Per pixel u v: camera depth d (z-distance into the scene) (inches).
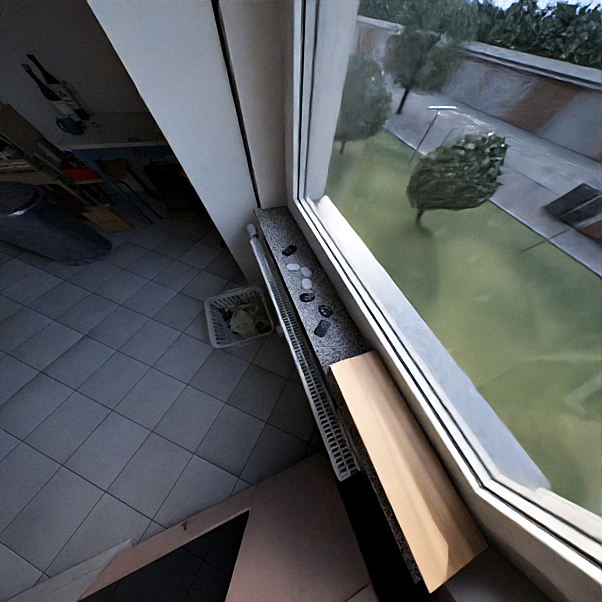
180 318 52.14
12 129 43.94
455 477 13.22
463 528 12.04
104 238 61.16
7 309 49.44
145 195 78.58
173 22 14.56
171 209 72.26
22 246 46.91
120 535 31.50
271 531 22.65
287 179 25.78
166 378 44.18
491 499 11.02
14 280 53.88
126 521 32.35
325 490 26.10
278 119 21.49
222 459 37.56
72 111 44.66
